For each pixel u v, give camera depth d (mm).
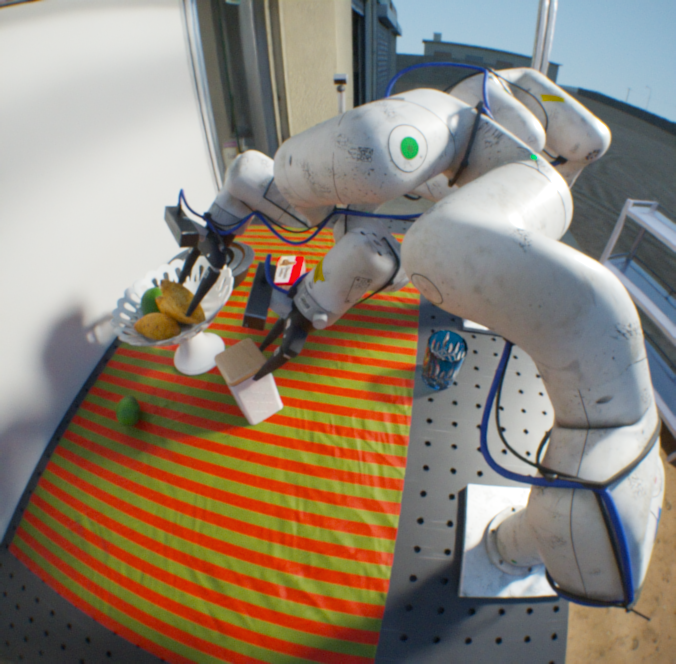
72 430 606
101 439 597
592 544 148
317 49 1487
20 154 395
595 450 171
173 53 703
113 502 507
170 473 558
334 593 426
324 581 439
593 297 148
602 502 143
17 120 355
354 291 418
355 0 3277
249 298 424
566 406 199
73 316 645
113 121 608
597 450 171
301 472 567
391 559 461
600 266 152
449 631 374
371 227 456
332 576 445
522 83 335
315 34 1413
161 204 895
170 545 465
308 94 1722
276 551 471
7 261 437
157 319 577
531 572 402
